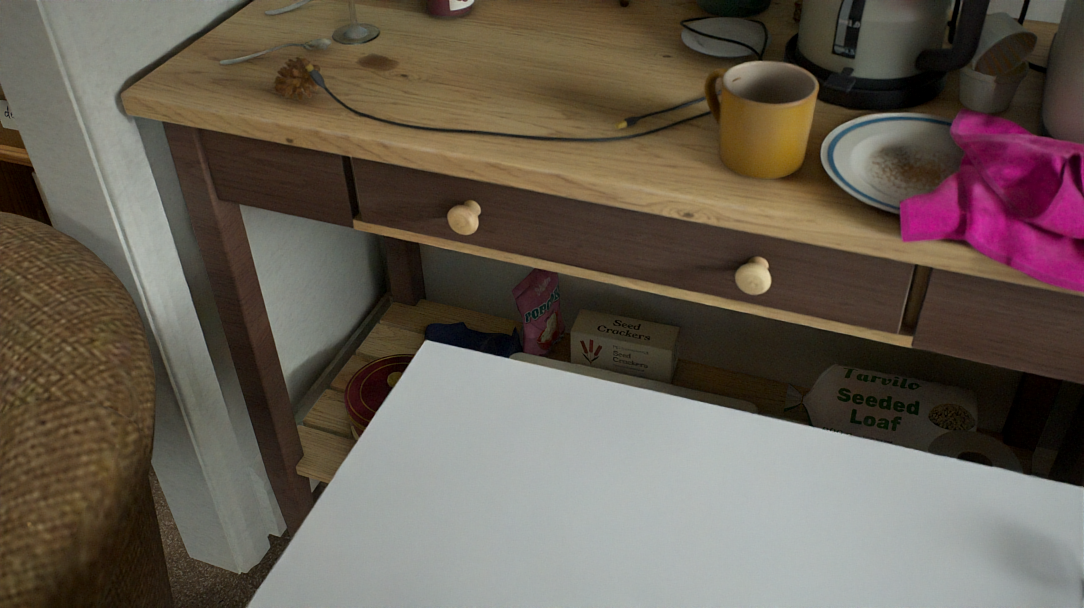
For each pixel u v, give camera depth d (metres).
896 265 0.956
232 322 1.377
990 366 1.579
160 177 1.299
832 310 1.014
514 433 0.944
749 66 0.993
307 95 1.128
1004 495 0.872
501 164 1.021
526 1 1.322
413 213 1.140
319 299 1.741
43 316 1.067
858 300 0.996
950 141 1.006
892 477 0.891
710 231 1.010
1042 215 0.866
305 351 1.733
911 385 1.505
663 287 1.080
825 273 0.991
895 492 0.878
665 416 0.955
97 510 0.979
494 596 0.809
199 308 1.433
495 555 0.839
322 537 0.858
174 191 1.330
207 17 1.319
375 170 1.122
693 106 1.097
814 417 1.532
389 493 0.893
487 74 1.167
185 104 1.133
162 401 1.445
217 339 1.488
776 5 1.292
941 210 0.893
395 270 1.824
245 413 1.599
